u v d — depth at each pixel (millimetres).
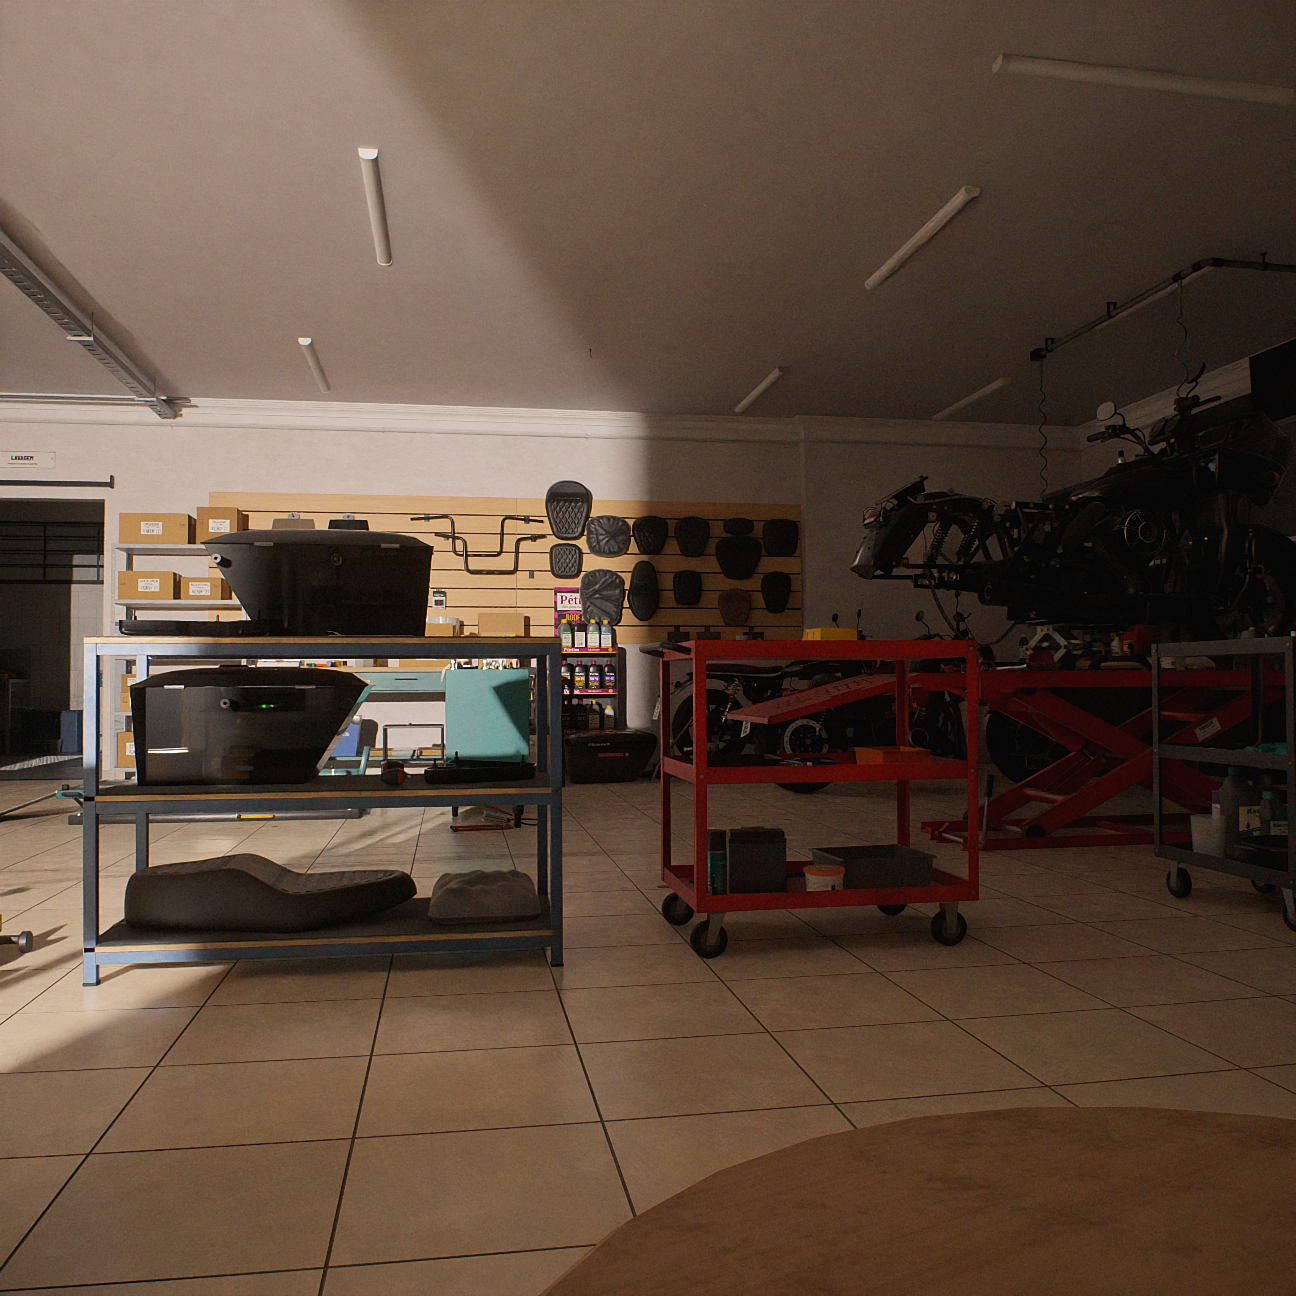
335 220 5354
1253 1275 215
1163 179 4928
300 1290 1325
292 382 8252
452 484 9086
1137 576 5100
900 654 3025
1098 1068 2076
